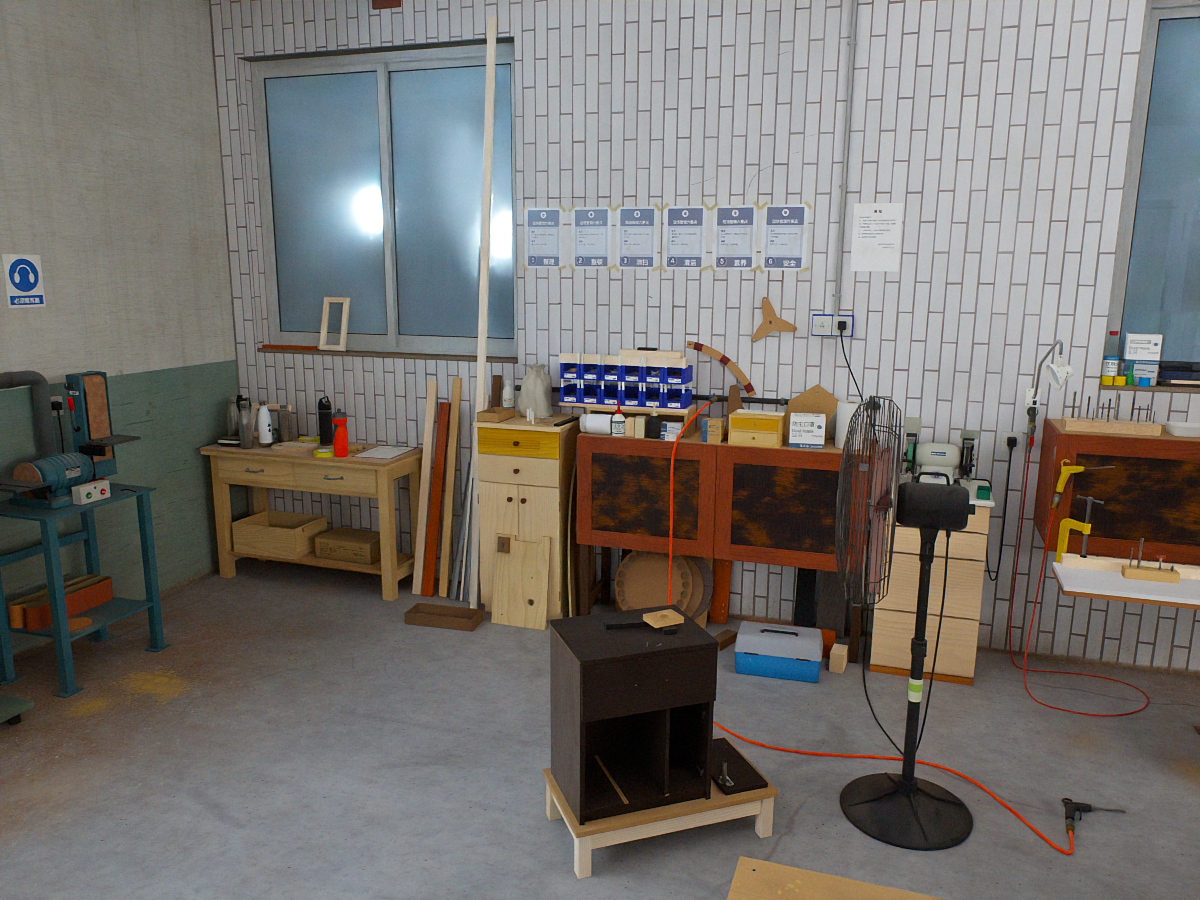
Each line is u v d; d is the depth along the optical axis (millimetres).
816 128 4068
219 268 5141
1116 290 3942
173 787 3092
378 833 2851
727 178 4233
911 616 3913
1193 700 3779
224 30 4924
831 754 3318
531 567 4457
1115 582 3177
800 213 4158
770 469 4014
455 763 3256
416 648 4231
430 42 4567
